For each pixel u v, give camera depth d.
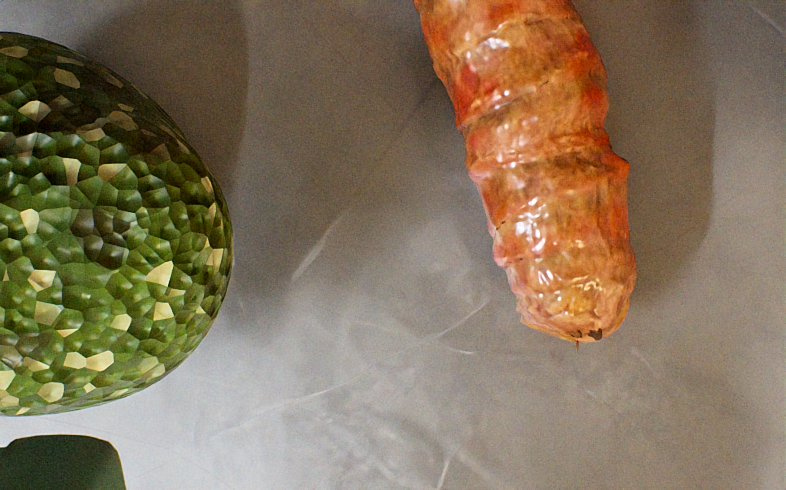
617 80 0.263
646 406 0.261
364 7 0.267
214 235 0.227
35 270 0.216
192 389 0.267
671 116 0.262
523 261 0.244
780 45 0.261
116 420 0.268
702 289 0.261
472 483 0.263
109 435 0.268
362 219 0.266
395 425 0.264
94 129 0.221
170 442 0.267
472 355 0.264
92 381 0.229
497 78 0.240
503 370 0.263
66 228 0.216
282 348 0.266
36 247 0.216
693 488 0.260
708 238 0.261
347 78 0.267
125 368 0.229
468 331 0.264
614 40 0.264
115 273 0.219
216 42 0.269
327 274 0.266
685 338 0.261
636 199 0.262
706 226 0.261
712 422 0.260
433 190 0.265
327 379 0.265
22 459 0.118
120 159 0.218
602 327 0.246
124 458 0.268
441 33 0.246
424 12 0.249
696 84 0.262
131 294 0.221
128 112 0.227
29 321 0.219
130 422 0.268
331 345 0.265
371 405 0.265
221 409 0.267
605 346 0.262
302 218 0.267
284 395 0.266
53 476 0.115
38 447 0.121
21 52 0.230
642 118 0.263
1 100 0.224
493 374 0.263
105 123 0.222
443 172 0.265
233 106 0.268
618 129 0.263
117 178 0.217
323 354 0.266
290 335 0.266
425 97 0.266
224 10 0.269
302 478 0.265
